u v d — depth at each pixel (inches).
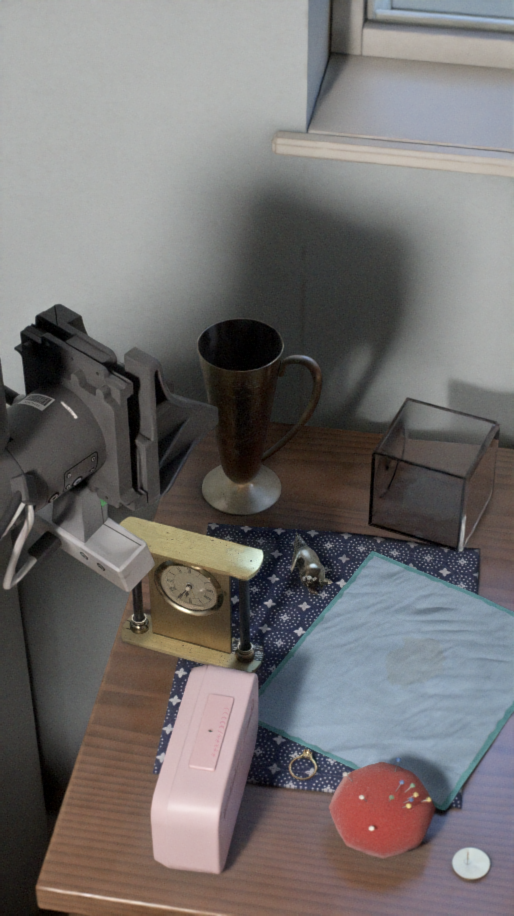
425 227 58.51
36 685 76.96
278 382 63.80
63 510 42.51
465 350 61.45
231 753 47.17
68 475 39.78
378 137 56.67
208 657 53.45
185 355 63.75
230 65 55.90
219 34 55.26
